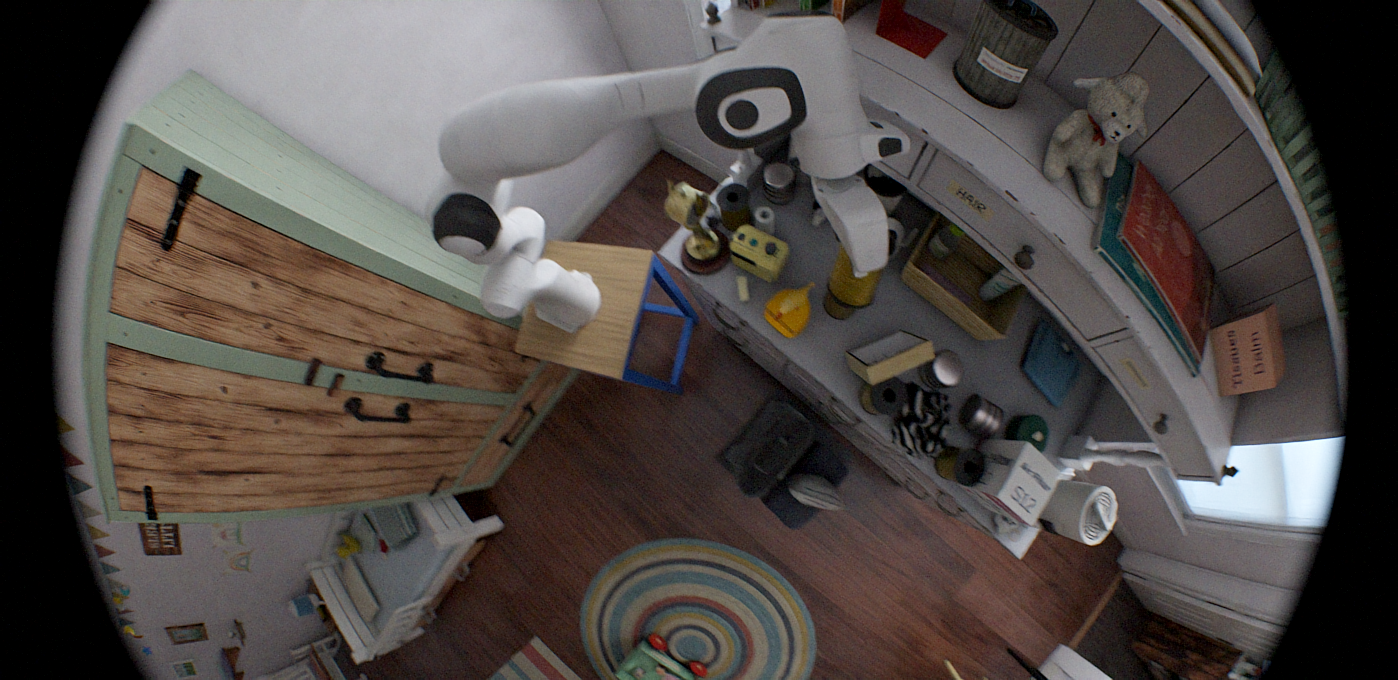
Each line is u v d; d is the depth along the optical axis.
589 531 1.756
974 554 1.396
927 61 0.387
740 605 1.562
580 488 1.805
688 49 1.113
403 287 0.782
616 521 1.743
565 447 1.858
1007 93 0.329
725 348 1.805
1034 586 1.268
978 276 0.791
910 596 1.422
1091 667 0.790
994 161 0.347
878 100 0.387
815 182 0.487
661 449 1.771
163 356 0.218
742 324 1.023
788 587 1.542
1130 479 0.884
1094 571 1.170
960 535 1.433
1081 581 1.183
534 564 1.772
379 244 0.692
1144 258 0.260
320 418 0.719
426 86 0.873
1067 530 0.482
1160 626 0.742
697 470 1.724
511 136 0.329
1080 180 0.304
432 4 0.670
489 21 0.867
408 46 0.718
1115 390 0.594
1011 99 0.338
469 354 1.152
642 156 2.018
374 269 0.677
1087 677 0.763
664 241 1.965
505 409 1.550
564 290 0.917
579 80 0.350
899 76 0.389
